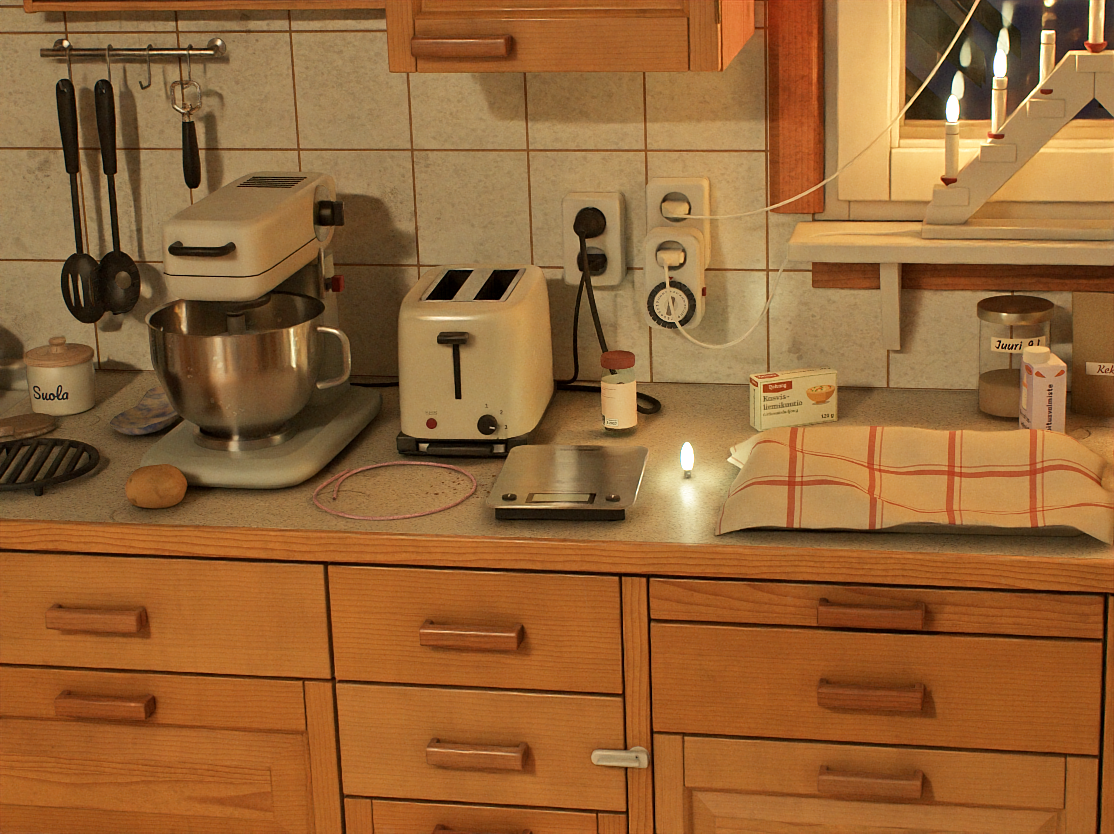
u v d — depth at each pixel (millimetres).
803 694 2578
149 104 3143
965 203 2875
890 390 3049
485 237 3105
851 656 2554
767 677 2581
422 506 2687
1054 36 2806
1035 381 2764
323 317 2943
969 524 2501
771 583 2547
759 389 2888
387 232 3130
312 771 2732
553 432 2932
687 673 2598
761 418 2900
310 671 2692
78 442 2904
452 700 2666
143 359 3257
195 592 2691
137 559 2693
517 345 2802
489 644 2602
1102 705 2535
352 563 2648
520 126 3050
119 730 2776
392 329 3170
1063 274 2951
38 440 2919
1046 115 2825
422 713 2679
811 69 2938
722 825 2647
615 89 3011
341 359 3008
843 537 2542
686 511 2639
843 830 2619
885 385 3056
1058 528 2503
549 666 2629
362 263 3151
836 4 2923
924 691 2549
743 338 2962
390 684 2681
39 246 3237
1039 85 2824
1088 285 2949
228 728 2740
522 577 2603
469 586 2620
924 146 2940
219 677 2719
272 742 2739
